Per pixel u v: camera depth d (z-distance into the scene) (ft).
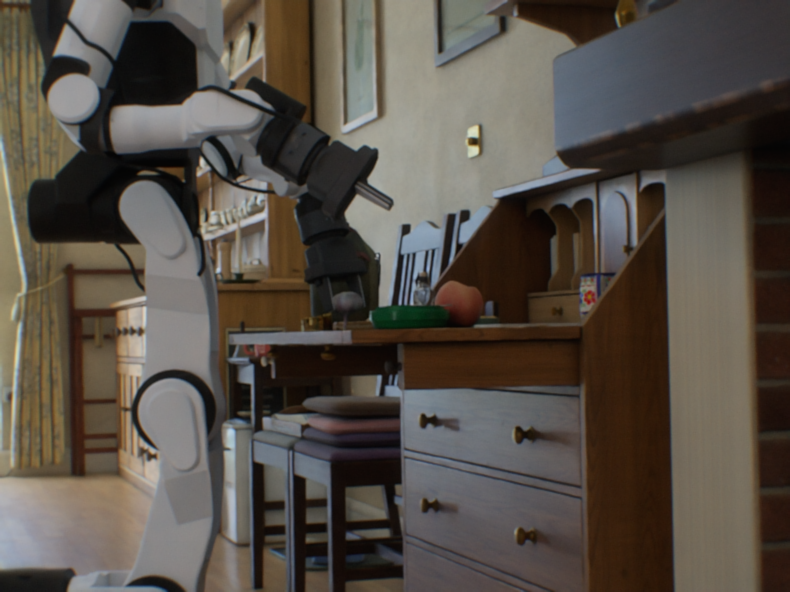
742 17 5.455
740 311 6.584
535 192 10.095
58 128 26.707
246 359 17.123
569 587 7.578
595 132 6.657
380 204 7.064
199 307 8.023
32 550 17.092
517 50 12.517
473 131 13.455
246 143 7.154
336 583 11.421
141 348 23.601
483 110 13.290
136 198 7.950
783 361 6.569
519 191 10.072
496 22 12.761
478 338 7.229
